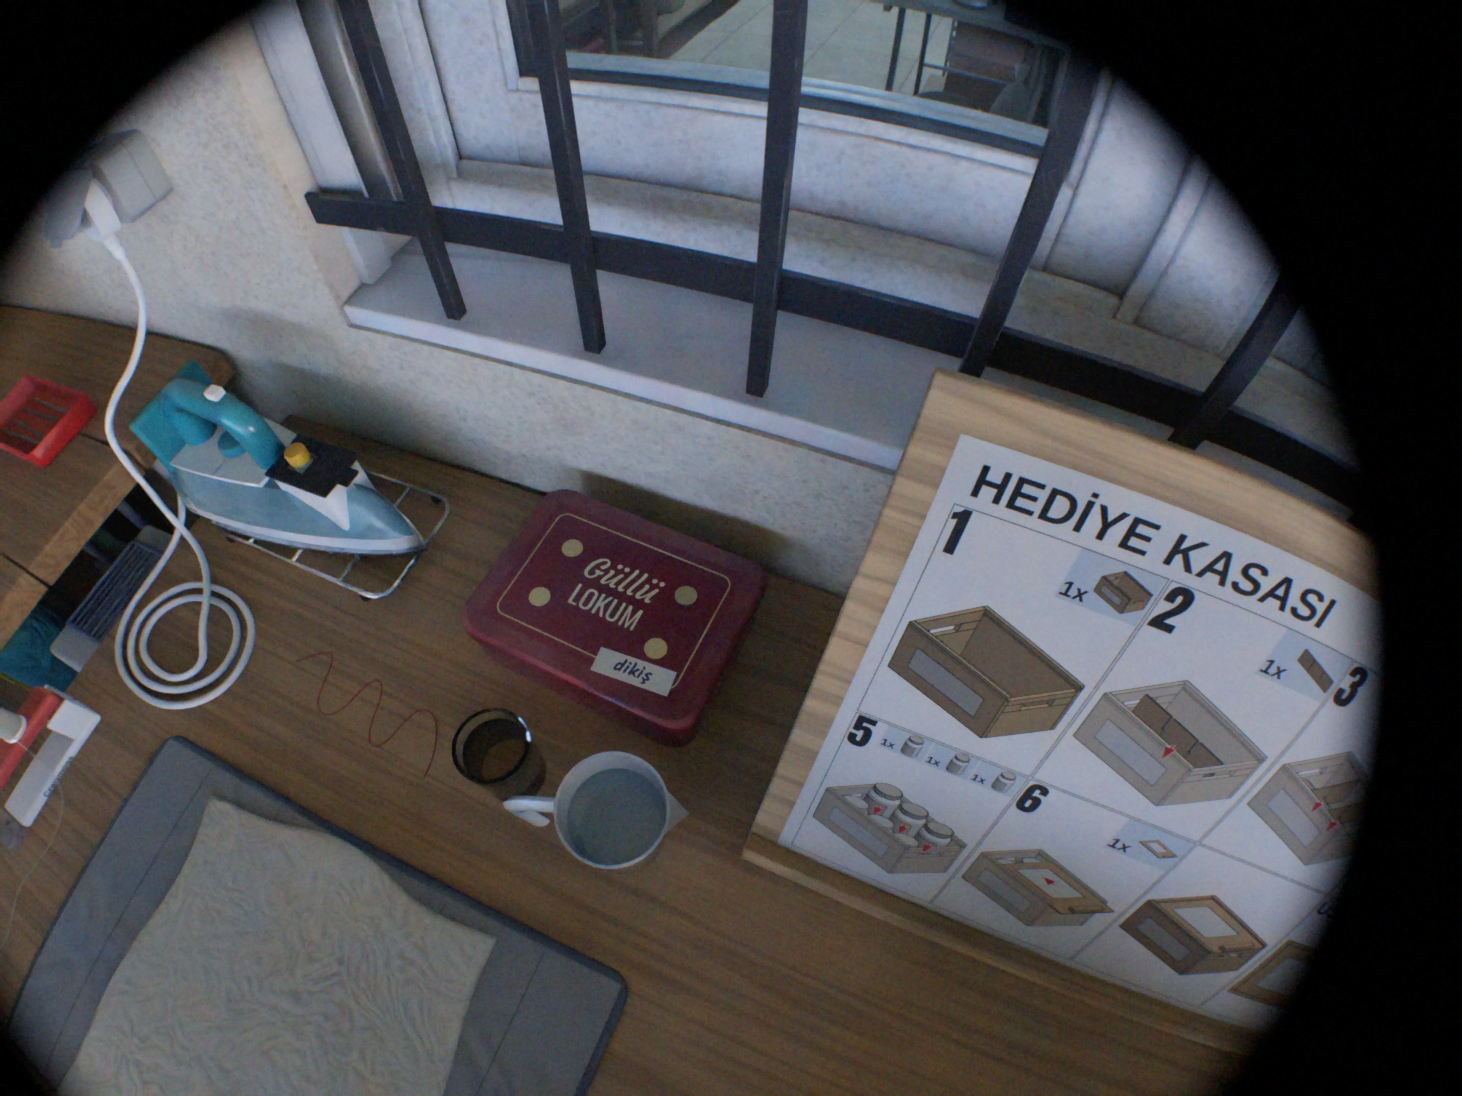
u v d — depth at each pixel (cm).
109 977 44.1
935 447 27.7
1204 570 25.2
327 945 44.5
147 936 45.3
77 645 101.3
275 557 60.4
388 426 64.9
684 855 46.6
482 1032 41.5
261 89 36.9
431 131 45.2
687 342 45.7
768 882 45.3
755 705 51.2
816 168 38.4
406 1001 42.6
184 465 56.7
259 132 38.5
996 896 39.5
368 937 44.7
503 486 63.1
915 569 30.9
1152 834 32.6
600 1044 40.8
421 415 60.4
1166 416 30.8
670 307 47.6
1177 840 32.1
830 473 44.1
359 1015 42.3
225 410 50.3
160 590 61.0
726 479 49.4
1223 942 33.9
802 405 42.2
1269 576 24.0
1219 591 25.3
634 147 42.2
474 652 55.2
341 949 44.4
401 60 40.5
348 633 57.0
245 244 48.7
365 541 57.3
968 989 41.1
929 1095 38.4
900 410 41.4
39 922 46.9
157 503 58.4
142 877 47.5
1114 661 28.9
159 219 49.8
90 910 46.5
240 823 48.9
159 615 59.2
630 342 46.1
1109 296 35.5
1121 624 28.0
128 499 118.5
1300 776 27.3
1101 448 24.8
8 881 48.6
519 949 43.8
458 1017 41.9
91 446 60.2
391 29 38.4
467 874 47.0
